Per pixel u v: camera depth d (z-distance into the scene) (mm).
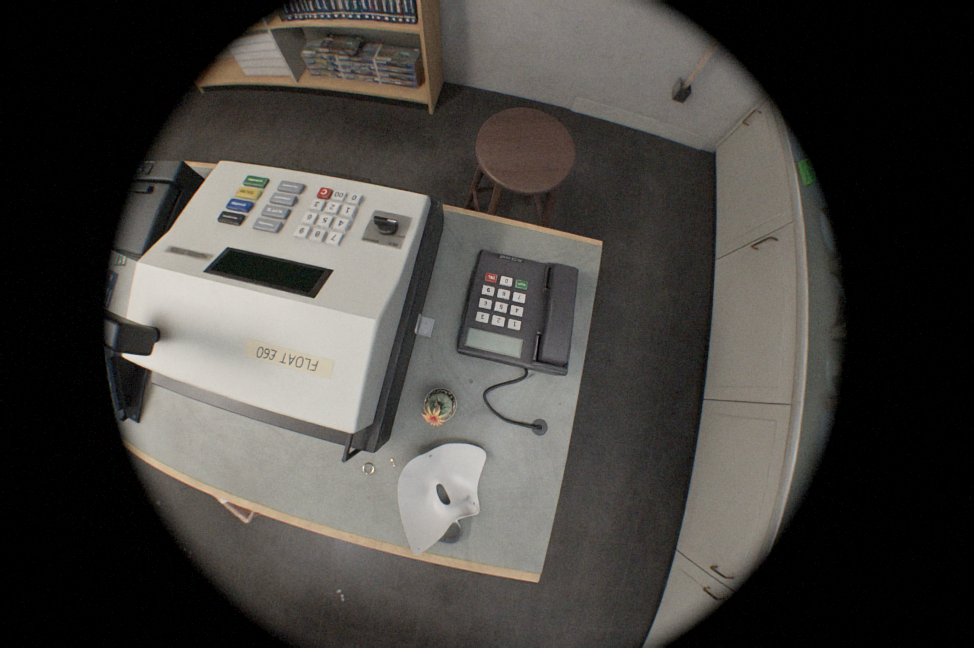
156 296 384
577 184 1669
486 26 1365
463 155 1670
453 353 588
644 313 1571
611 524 1407
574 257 627
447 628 1305
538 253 625
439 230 584
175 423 546
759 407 1102
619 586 1359
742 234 1370
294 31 1418
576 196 1657
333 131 1670
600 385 1507
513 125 967
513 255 623
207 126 1661
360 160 1646
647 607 1343
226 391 382
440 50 1517
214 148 1636
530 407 578
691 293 1598
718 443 1265
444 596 1330
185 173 509
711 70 1252
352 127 1677
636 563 1379
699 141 1684
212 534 1320
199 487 530
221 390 382
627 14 1138
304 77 1625
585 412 1485
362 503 541
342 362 384
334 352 384
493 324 544
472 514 520
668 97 1491
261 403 382
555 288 536
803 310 967
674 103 1514
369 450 460
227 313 384
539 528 545
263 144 1646
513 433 570
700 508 1256
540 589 1349
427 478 534
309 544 1343
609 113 1690
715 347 1429
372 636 1282
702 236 1654
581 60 1433
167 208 492
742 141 1423
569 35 1320
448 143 1679
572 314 522
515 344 535
